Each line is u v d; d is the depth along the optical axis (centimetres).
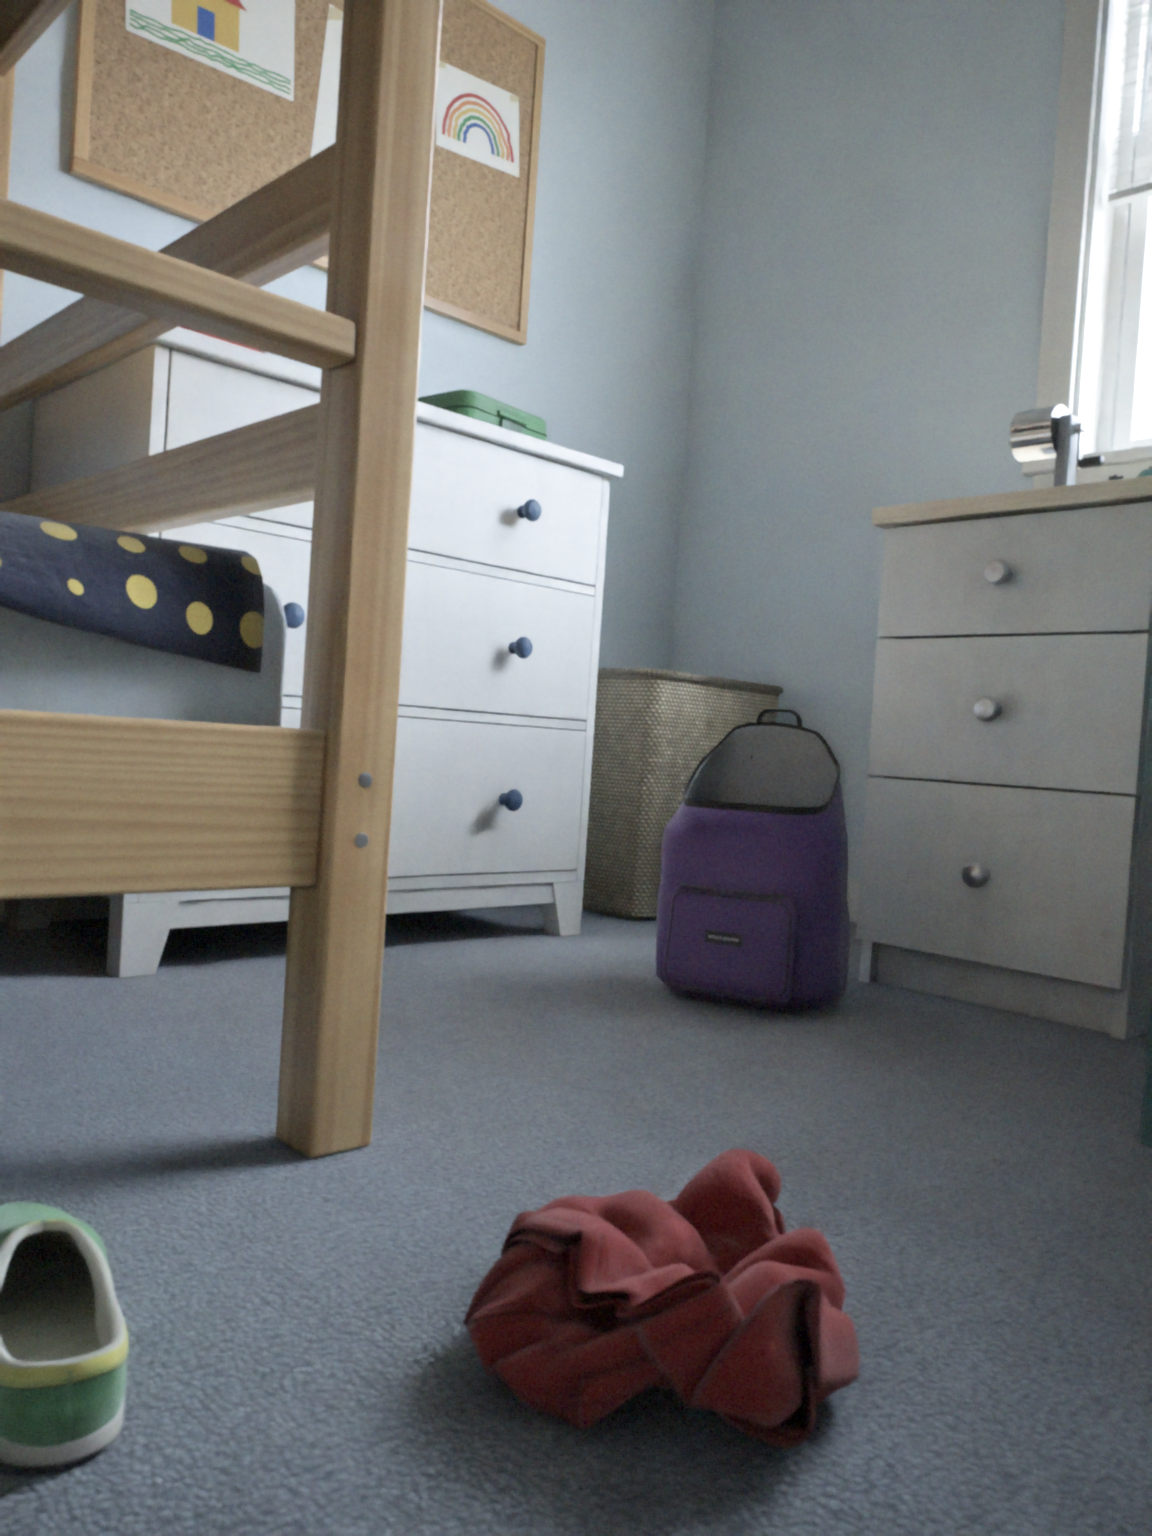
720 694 219.0
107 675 76.0
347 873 84.6
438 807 169.2
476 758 173.6
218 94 182.1
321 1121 84.4
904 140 226.5
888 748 162.3
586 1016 134.2
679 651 264.4
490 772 175.6
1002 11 212.6
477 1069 109.9
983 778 152.0
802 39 244.9
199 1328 60.0
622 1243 57.6
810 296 241.4
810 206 242.1
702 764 154.0
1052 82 205.3
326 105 195.1
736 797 156.4
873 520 163.5
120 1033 114.2
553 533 181.6
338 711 83.4
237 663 81.2
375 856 86.2
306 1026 84.9
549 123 231.1
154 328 114.0
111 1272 65.3
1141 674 138.1
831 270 237.8
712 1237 65.9
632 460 253.5
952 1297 69.1
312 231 90.7
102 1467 48.4
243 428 97.9
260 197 97.1
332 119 196.0
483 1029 125.1
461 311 216.7
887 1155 93.4
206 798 77.9
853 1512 48.7
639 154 249.1
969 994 156.7
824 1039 130.7
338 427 84.3
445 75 211.5
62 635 73.9
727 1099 105.6
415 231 85.2
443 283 214.2
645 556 258.3
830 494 236.3
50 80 165.9
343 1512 46.6
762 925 137.7
